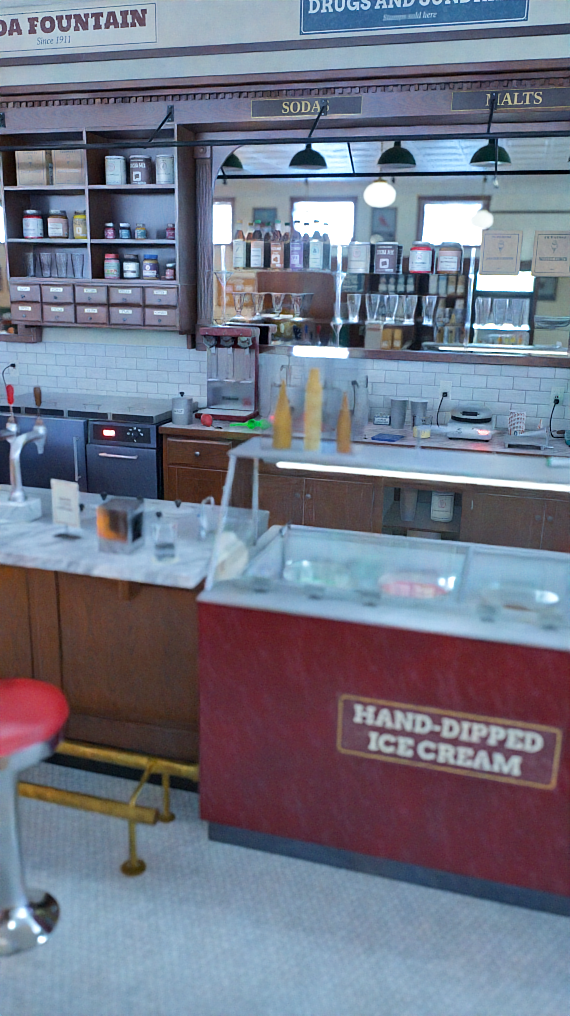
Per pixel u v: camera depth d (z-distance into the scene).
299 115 4.449
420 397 4.944
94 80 5.012
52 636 2.854
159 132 4.796
